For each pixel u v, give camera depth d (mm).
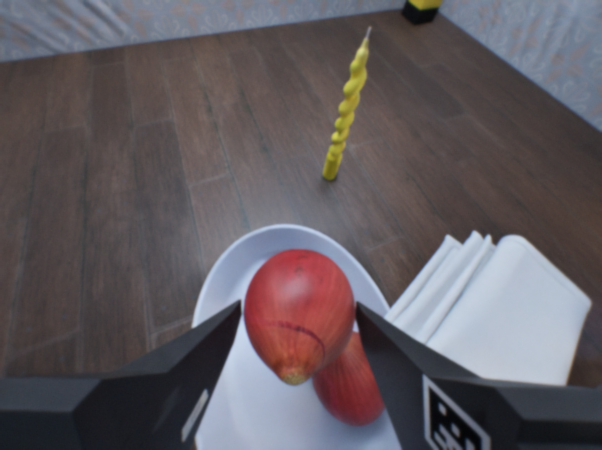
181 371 67
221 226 296
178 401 66
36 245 272
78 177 320
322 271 112
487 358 166
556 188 353
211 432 171
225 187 324
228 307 106
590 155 391
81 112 379
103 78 423
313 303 99
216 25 505
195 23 488
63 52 451
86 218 291
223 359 95
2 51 420
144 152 346
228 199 315
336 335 101
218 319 93
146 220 294
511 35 499
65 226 285
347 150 369
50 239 276
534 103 452
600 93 409
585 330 258
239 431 194
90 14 421
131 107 390
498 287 194
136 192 313
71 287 252
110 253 272
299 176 339
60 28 422
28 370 217
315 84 446
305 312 97
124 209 300
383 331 85
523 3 465
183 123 379
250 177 334
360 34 546
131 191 313
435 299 195
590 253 304
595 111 421
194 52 476
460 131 403
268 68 463
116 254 272
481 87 469
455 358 158
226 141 365
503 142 395
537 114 436
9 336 228
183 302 251
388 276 276
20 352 223
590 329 259
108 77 425
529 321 191
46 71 424
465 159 372
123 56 458
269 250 266
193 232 290
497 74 494
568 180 362
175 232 289
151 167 334
